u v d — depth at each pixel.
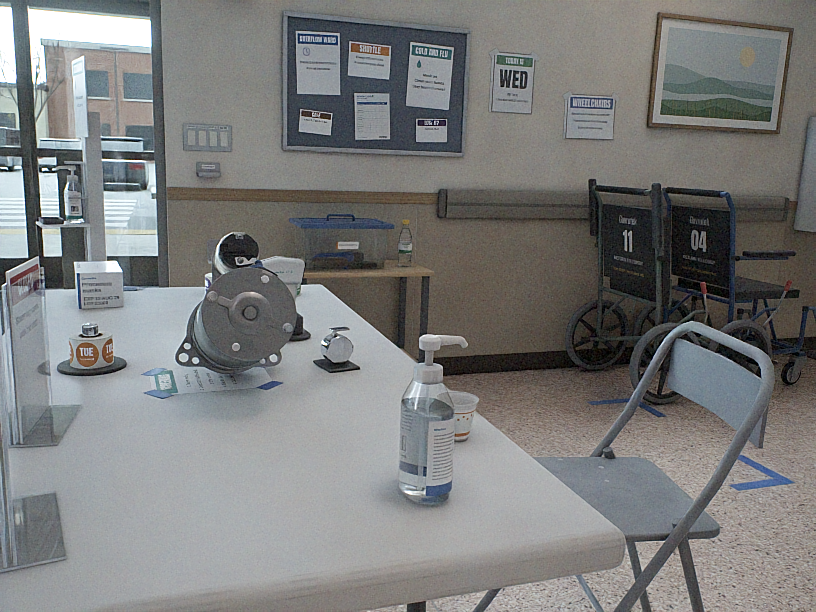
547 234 3.880
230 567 0.664
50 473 0.841
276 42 3.250
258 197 3.354
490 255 3.797
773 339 4.292
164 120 3.166
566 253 3.941
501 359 3.939
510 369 3.969
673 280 4.204
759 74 4.098
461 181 3.665
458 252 3.736
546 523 0.767
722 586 1.992
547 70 3.694
